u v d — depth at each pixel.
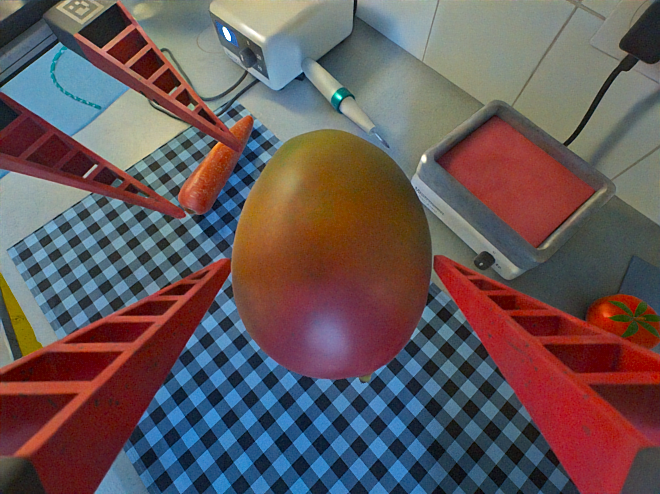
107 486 1.077
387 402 0.325
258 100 0.471
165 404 0.329
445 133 0.442
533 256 0.301
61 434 0.060
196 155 0.437
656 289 0.358
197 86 0.483
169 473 0.308
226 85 0.482
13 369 0.077
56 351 0.084
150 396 0.089
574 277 0.367
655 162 0.346
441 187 0.343
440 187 0.344
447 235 0.389
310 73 0.429
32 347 0.451
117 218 0.406
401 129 0.446
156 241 0.393
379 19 0.497
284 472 0.306
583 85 0.349
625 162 0.368
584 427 0.065
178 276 0.377
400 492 0.298
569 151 0.339
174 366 0.342
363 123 0.393
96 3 0.193
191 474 0.307
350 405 0.324
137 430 0.321
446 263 0.147
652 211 0.381
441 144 0.346
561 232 0.308
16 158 0.164
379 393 0.328
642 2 0.272
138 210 0.409
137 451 0.315
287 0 0.419
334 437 0.315
